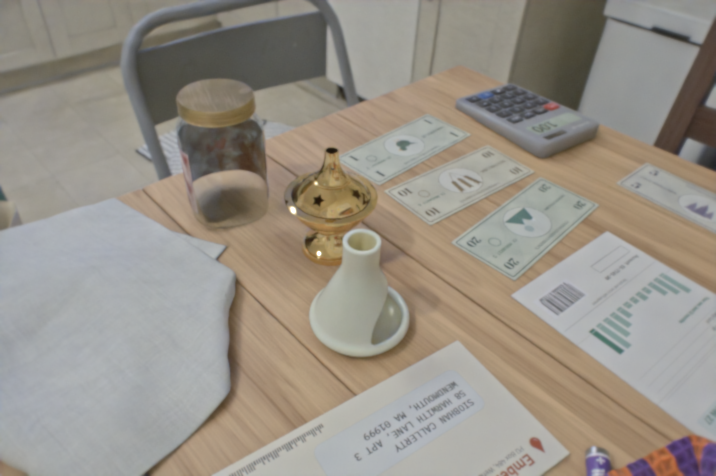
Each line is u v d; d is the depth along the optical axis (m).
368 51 1.993
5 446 0.320
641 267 0.484
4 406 0.337
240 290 0.445
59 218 0.495
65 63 2.375
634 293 0.459
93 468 0.316
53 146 1.975
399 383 0.381
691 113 0.838
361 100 2.264
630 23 1.519
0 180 1.807
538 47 1.633
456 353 0.403
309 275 0.461
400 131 0.649
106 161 1.916
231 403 0.366
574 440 0.356
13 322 0.387
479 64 1.667
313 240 0.474
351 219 0.429
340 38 1.002
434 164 0.599
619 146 0.646
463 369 0.392
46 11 2.170
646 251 0.503
